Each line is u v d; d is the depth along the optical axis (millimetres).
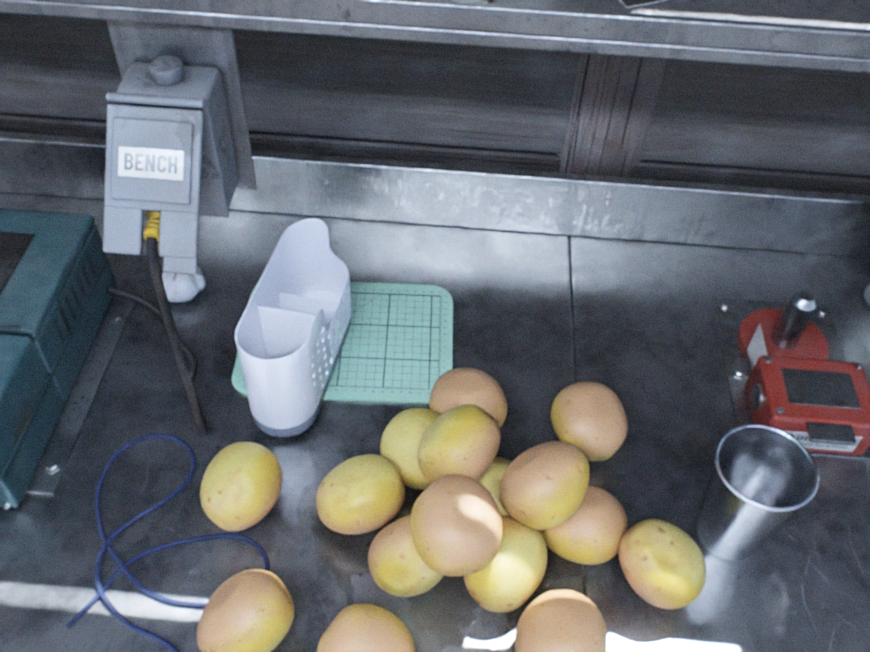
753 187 1053
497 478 797
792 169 1070
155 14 649
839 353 993
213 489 786
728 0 684
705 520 804
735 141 1046
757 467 807
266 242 1092
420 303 1025
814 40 624
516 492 742
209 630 703
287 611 716
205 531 823
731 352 989
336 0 629
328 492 790
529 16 627
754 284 1070
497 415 866
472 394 860
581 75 991
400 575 737
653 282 1066
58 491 846
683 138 1048
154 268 685
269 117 1072
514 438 905
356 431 905
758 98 1000
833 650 765
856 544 836
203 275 1015
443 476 733
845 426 855
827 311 1037
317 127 1077
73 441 881
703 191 1049
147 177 664
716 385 961
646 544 745
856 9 681
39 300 854
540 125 1050
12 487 811
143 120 659
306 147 1102
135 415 909
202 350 971
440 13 631
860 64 635
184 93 672
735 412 932
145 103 661
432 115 1051
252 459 796
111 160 666
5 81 1062
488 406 859
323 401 929
